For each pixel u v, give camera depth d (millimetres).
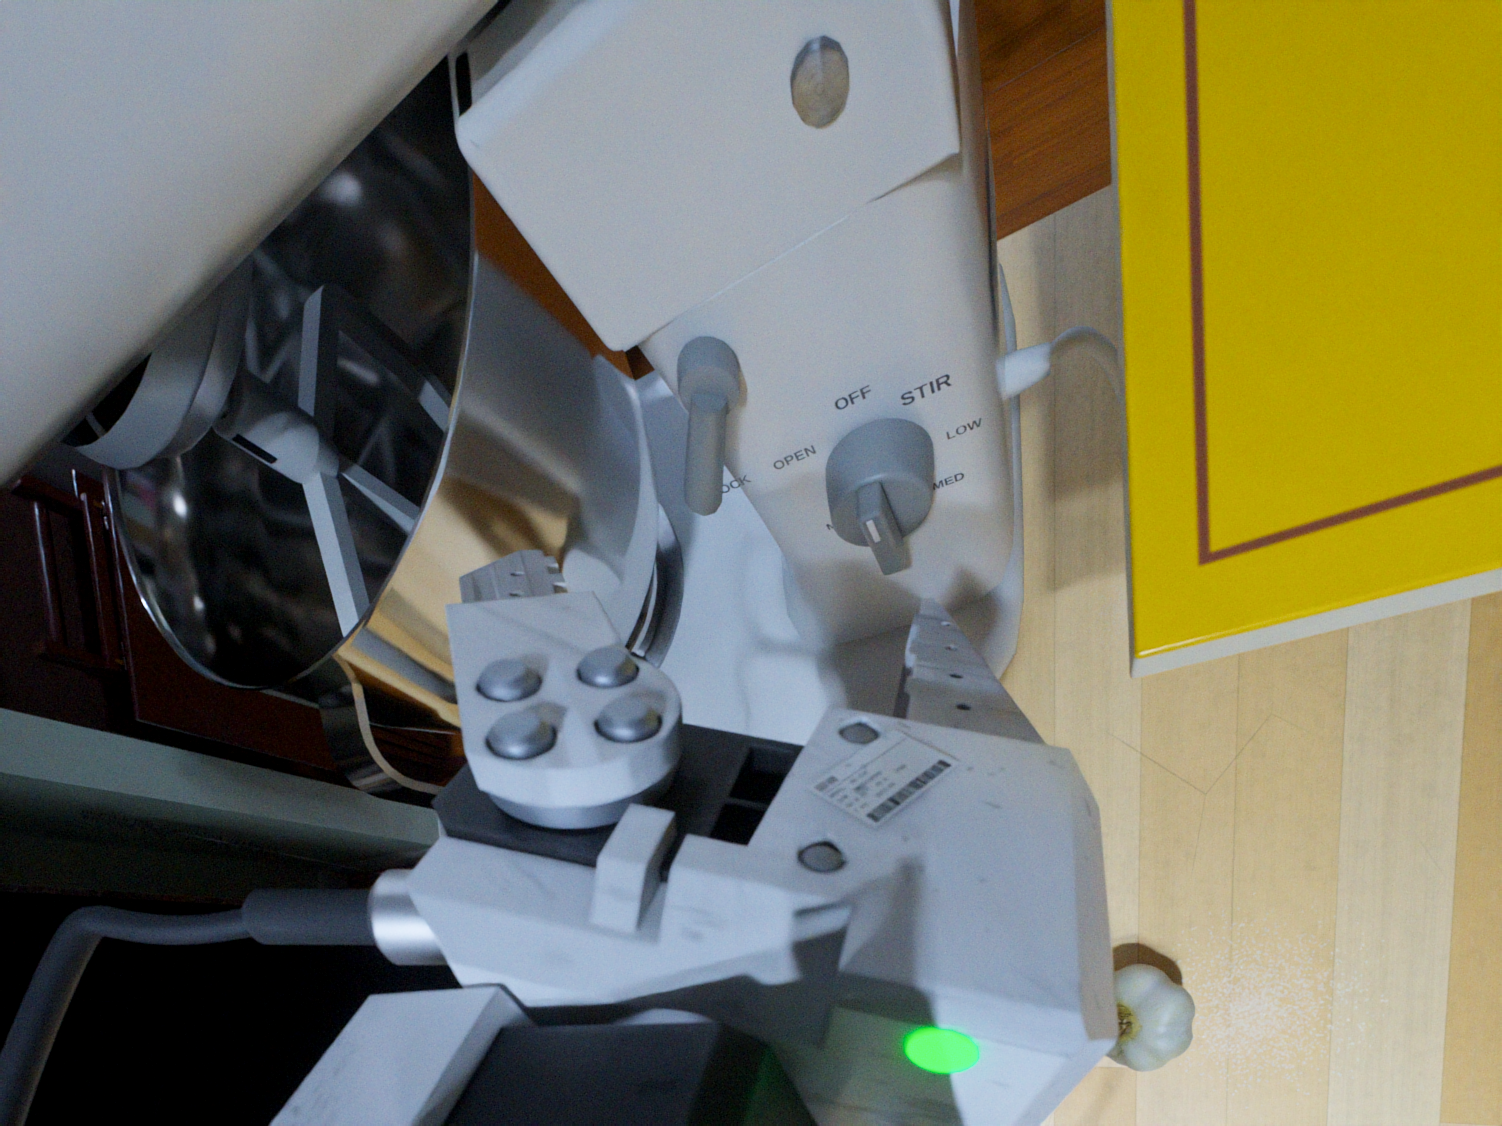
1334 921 280
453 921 58
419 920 69
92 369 163
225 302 183
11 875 1370
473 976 60
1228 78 81
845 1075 57
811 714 333
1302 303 80
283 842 1564
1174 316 86
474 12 115
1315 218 79
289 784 1361
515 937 57
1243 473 84
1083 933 53
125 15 104
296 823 1384
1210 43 81
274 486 317
